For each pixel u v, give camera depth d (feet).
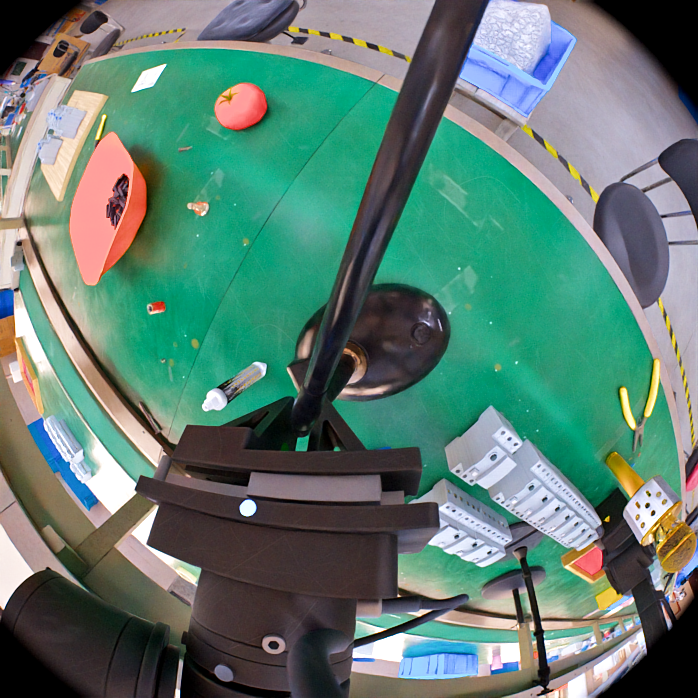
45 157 0.869
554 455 0.880
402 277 0.848
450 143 0.667
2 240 2.205
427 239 0.793
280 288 0.953
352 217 0.825
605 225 1.114
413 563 1.259
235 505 0.209
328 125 0.734
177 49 0.646
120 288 1.161
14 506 0.262
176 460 0.262
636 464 0.754
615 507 0.747
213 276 1.002
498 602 1.308
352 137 0.734
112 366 1.365
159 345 1.183
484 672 5.487
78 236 0.932
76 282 1.283
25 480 0.566
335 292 0.170
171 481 0.261
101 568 0.600
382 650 2.229
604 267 0.631
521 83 0.872
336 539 0.185
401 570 1.305
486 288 0.790
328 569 0.164
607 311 0.671
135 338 1.224
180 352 1.156
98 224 1.016
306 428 0.308
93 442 1.871
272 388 1.083
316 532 0.192
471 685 0.644
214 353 1.105
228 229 0.930
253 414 0.368
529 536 0.993
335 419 0.375
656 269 1.002
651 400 0.639
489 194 0.693
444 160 0.694
